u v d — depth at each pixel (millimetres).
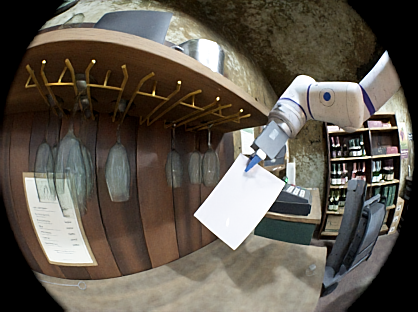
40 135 146
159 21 229
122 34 101
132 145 388
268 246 504
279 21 701
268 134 275
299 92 245
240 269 378
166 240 443
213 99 313
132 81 200
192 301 225
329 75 1030
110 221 309
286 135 267
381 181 538
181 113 405
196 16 675
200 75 211
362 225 414
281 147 268
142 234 379
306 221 684
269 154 271
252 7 623
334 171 1269
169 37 500
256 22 813
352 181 626
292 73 1372
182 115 424
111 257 276
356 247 367
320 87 184
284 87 1681
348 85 114
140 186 400
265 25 823
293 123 253
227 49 889
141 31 209
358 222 433
